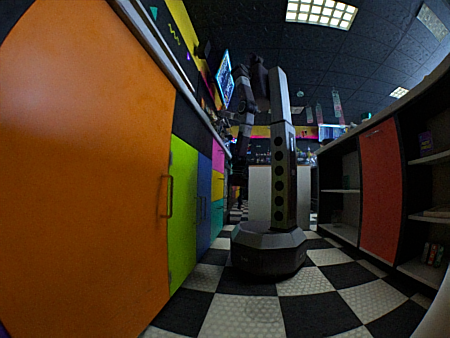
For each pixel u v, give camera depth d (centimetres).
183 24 184.9
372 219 75.4
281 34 228.6
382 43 171.6
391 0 63.9
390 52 181.6
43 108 13.9
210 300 59.7
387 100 349.0
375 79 281.2
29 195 12.1
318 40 225.8
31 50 7.9
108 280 24.6
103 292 22.2
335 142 126.1
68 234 18.2
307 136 641.1
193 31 225.2
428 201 44.7
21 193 10.6
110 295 23.8
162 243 48.6
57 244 15.6
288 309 50.8
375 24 140.0
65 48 14.7
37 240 12.0
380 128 70.1
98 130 25.8
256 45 262.5
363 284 53.7
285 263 76.6
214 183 127.1
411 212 47.3
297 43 244.3
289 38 235.7
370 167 81.5
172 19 153.0
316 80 346.1
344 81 326.3
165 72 48.5
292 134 99.7
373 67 246.0
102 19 20.0
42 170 14.7
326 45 232.7
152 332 35.7
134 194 36.9
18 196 10.0
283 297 59.9
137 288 33.0
